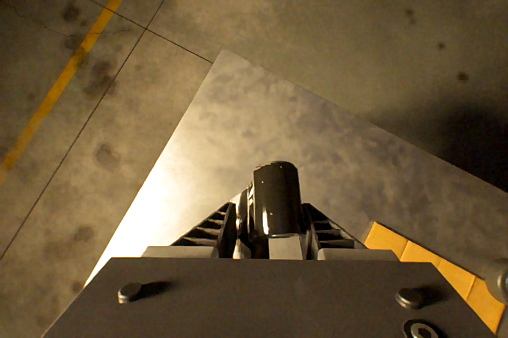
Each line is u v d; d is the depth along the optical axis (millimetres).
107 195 1225
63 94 1275
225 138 407
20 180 1219
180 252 105
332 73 1338
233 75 420
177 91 1297
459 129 1326
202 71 1314
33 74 1282
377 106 1325
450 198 408
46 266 1178
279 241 391
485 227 405
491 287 363
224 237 131
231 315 69
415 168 412
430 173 412
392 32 1377
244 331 64
